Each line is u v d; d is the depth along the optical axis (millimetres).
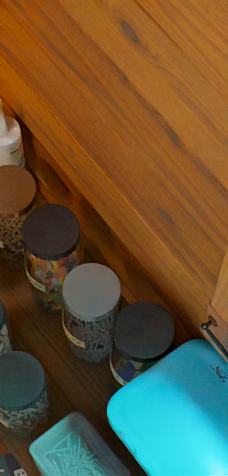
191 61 900
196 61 885
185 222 1155
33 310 1577
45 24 1165
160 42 927
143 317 1310
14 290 1590
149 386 1281
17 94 1438
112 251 1497
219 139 942
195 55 880
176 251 1244
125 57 1020
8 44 1336
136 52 988
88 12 1033
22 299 1584
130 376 1458
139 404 1272
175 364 1291
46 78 1282
